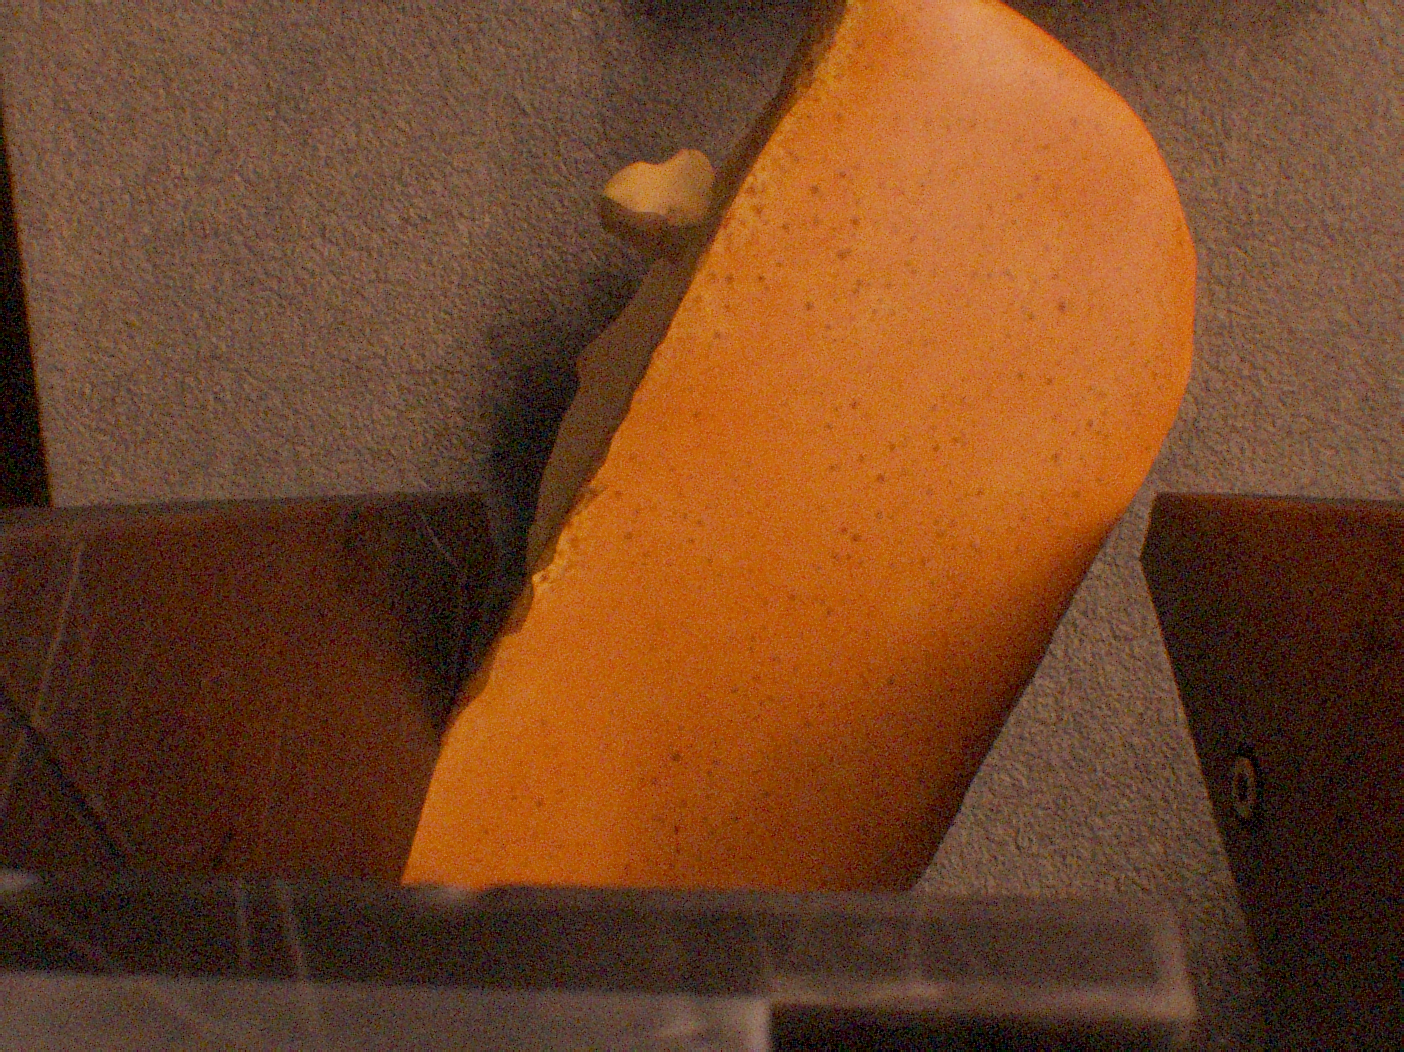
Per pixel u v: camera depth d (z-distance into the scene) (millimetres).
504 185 189
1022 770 178
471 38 190
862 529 132
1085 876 177
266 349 190
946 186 126
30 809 63
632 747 133
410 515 122
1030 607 138
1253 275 180
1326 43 181
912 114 124
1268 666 107
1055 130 126
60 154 194
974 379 131
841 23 123
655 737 134
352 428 188
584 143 188
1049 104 126
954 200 126
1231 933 175
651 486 128
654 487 128
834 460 130
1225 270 180
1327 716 95
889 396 130
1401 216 179
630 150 187
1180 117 182
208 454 190
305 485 188
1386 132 179
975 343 130
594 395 169
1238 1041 174
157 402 191
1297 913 100
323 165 191
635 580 130
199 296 191
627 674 132
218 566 82
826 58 124
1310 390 178
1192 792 176
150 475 190
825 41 124
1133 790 177
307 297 190
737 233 125
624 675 132
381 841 114
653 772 134
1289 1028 102
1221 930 175
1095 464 135
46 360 192
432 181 189
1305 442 178
